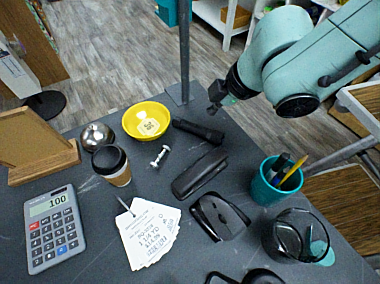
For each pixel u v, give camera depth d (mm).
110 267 379
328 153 1540
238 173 479
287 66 237
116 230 414
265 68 269
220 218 373
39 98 1804
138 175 482
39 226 407
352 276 362
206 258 383
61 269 379
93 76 2116
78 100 1922
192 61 2219
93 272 375
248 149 515
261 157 501
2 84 1842
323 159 1011
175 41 2448
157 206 421
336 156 971
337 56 195
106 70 2167
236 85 342
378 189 1232
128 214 407
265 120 1733
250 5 2395
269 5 1988
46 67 1924
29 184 475
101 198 453
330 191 1232
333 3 1413
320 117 1737
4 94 1910
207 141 531
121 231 392
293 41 248
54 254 380
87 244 401
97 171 381
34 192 464
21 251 397
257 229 409
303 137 1626
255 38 298
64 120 1787
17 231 418
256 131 1670
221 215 372
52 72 1984
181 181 422
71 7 3030
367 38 176
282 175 347
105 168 373
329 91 226
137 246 383
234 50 2315
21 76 1489
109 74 2128
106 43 2460
